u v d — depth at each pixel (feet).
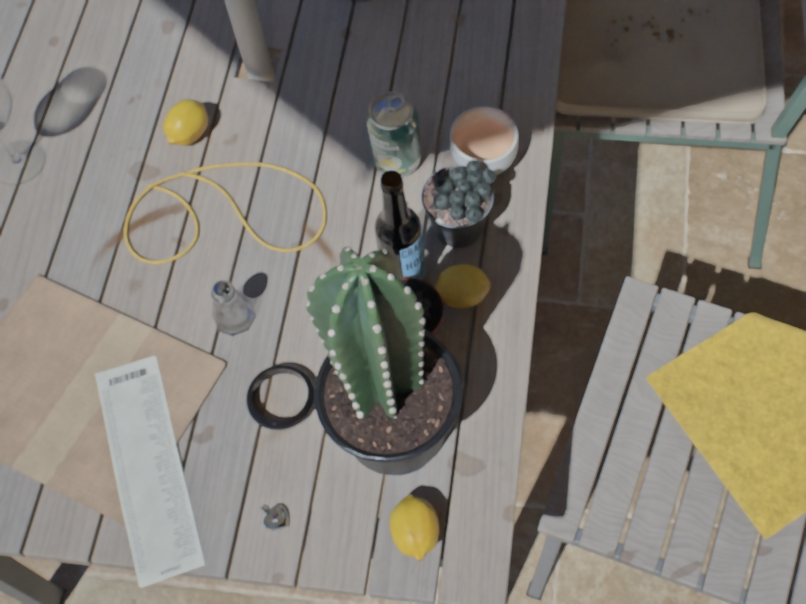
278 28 5.192
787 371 5.368
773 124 6.031
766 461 5.149
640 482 6.634
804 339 5.450
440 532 4.052
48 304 4.475
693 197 7.608
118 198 4.735
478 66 5.090
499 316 4.476
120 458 4.165
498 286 4.542
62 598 6.268
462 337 4.430
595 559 6.412
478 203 4.388
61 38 5.155
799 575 4.906
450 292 4.373
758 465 5.139
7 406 4.263
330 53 5.122
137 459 4.164
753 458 5.156
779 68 6.272
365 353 3.493
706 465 5.146
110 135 4.893
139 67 5.076
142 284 4.537
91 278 4.549
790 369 5.373
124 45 5.145
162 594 6.303
